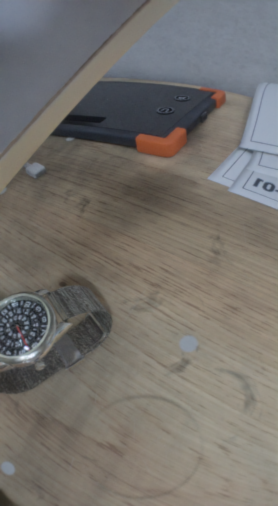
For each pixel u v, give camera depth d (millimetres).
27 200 276
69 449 134
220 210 233
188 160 283
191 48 394
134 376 159
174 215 236
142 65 473
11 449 134
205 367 157
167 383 154
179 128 295
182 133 289
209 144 300
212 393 146
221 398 143
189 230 223
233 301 181
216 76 412
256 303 177
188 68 429
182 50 406
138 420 142
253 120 277
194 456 124
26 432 141
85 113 360
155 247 217
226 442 126
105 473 123
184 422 138
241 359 156
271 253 199
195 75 433
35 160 326
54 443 137
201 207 238
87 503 110
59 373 165
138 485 117
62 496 114
